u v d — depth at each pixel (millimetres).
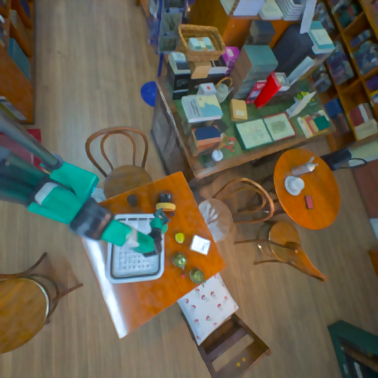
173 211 1114
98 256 940
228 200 2087
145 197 1086
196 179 1399
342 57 2581
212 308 1183
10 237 1432
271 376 1746
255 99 1487
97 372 1384
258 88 1363
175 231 1088
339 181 2722
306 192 1455
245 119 1383
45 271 1443
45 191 611
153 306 956
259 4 1124
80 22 2100
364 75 2362
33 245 1462
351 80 2732
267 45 1209
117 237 512
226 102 1424
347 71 2527
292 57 1400
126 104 2012
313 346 1948
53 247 1497
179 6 1257
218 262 1117
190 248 1053
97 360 1401
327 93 3046
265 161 2222
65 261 1497
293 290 2044
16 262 1405
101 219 467
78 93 1883
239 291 1861
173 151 1486
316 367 1900
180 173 1191
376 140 2547
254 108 1498
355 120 2505
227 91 1327
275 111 1564
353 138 2784
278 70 1508
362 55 2355
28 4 1881
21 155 1588
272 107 1565
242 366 965
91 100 1905
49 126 1721
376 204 2622
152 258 977
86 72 1967
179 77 1144
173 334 1594
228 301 1243
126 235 527
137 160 1890
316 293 2122
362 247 2523
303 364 1867
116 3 2323
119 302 917
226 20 1142
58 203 550
